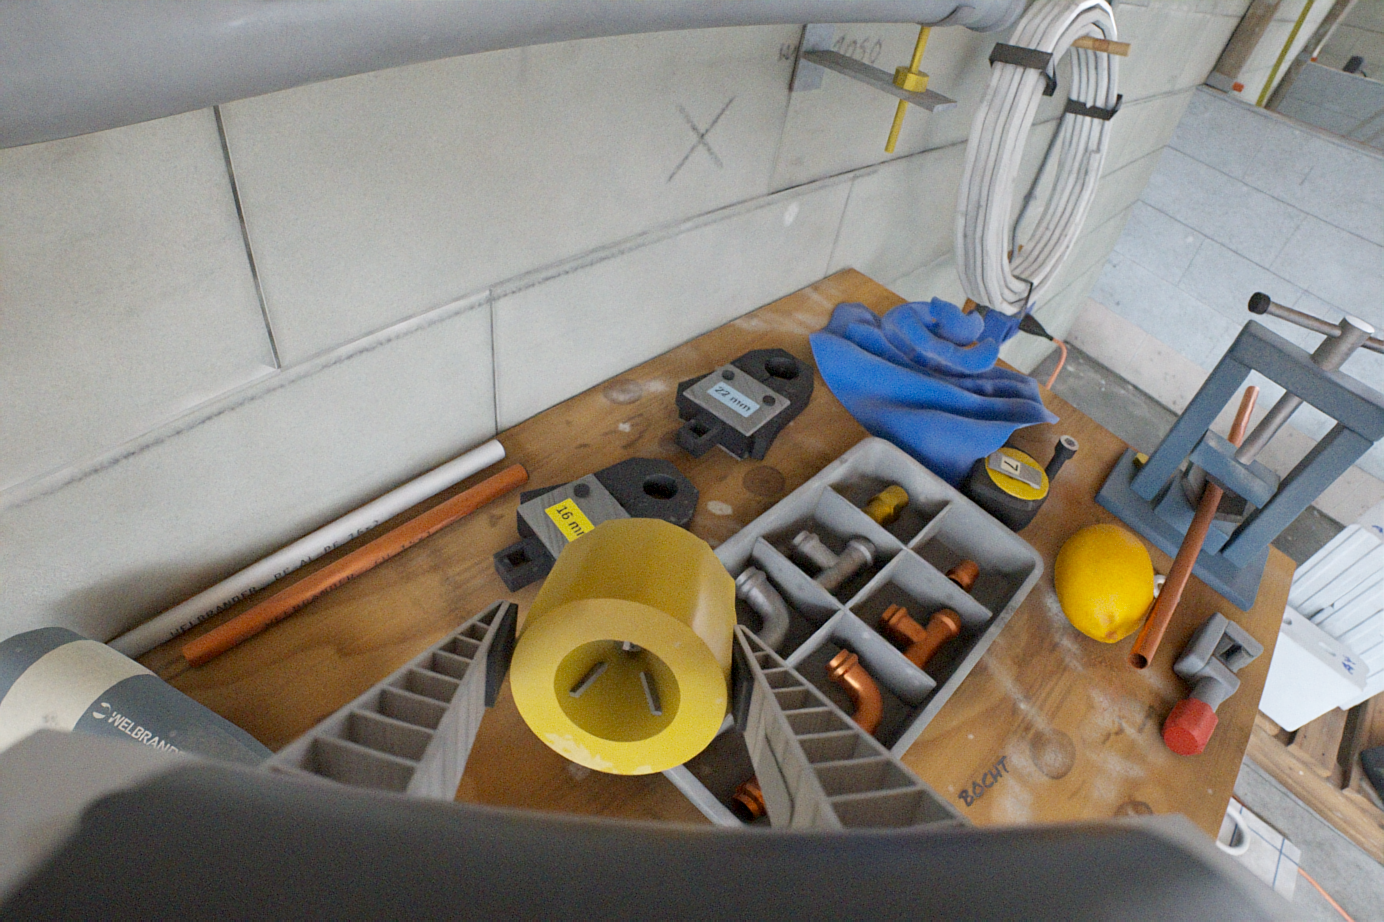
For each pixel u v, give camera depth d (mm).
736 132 548
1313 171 1713
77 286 274
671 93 473
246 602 421
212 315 334
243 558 441
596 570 150
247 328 354
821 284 790
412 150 364
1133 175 1823
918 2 403
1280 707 1309
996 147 721
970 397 614
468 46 238
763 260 693
